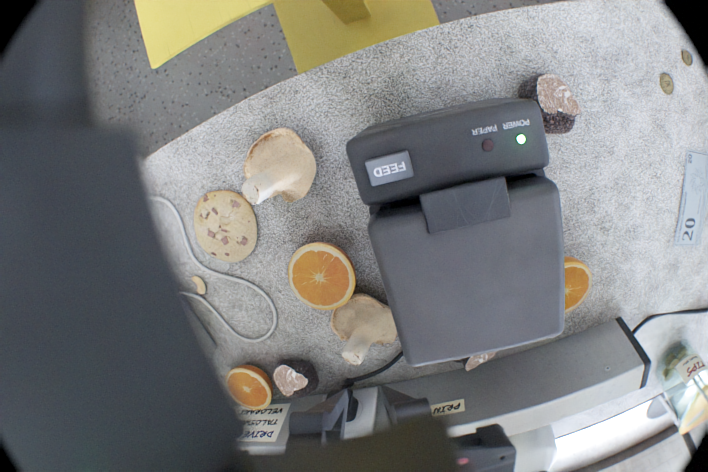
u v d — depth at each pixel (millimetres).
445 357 288
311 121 359
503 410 357
